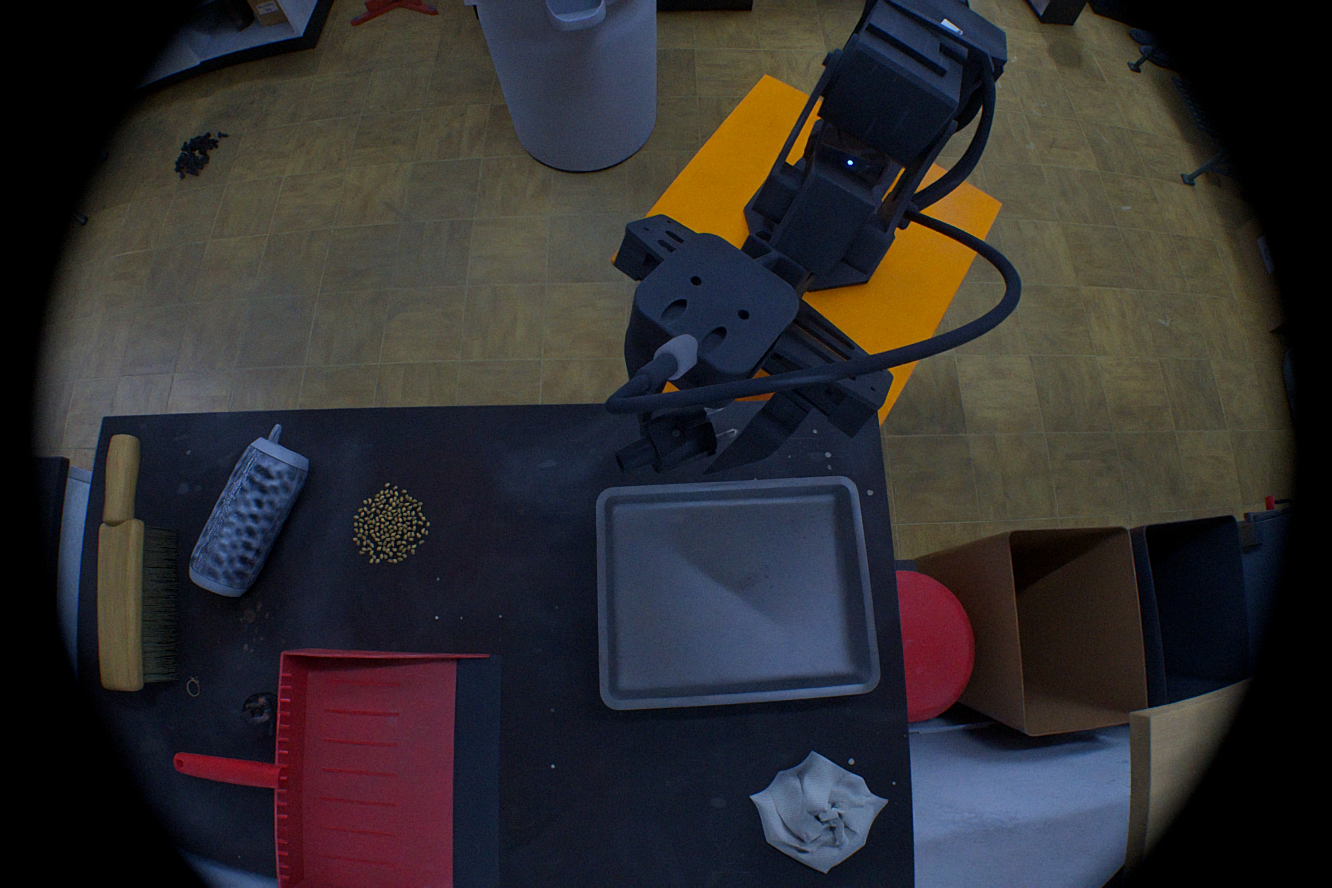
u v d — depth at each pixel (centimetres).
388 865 49.6
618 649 55.3
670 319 17.9
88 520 59.0
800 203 21.0
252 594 57.0
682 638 55.7
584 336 157.9
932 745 106.9
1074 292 162.1
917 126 20.1
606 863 50.4
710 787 52.3
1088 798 69.5
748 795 52.1
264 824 50.6
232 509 52.4
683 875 50.1
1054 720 93.6
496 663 55.3
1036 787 77.6
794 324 26.8
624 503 58.8
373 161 175.4
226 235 168.7
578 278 162.8
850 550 56.0
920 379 154.2
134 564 51.7
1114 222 169.6
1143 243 167.6
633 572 57.4
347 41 192.1
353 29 193.9
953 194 79.5
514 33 126.3
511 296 161.3
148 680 50.6
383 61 188.3
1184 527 108.1
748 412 62.4
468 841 50.4
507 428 62.0
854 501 55.7
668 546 58.1
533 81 139.2
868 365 13.3
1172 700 93.4
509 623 56.5
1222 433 149.9
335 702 53.9
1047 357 156.2
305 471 57.9
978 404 152.3
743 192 79.3
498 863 50.3
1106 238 167.8
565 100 144.0
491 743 53.2
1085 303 161.1
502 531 59.0
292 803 49.5
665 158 174.3
